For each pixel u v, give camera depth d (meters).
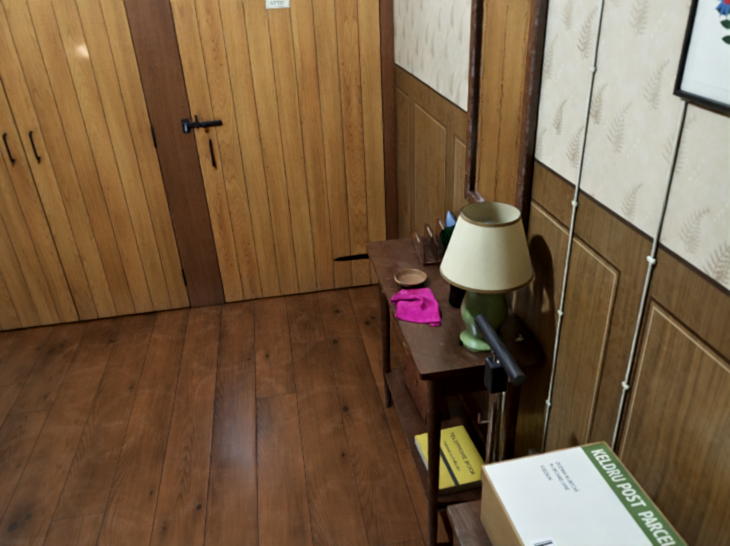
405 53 2.810
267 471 2.365
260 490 2.282
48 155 2.976
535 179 1.576
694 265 1.004
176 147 3.067
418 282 2.025
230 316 3.415
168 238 3.287
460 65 2.057
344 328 3.252
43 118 2.892
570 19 1.302
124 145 3.017
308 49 2.959
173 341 3.214
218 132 3.069
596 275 1.326
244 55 2.920
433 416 1.726
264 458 2.428
